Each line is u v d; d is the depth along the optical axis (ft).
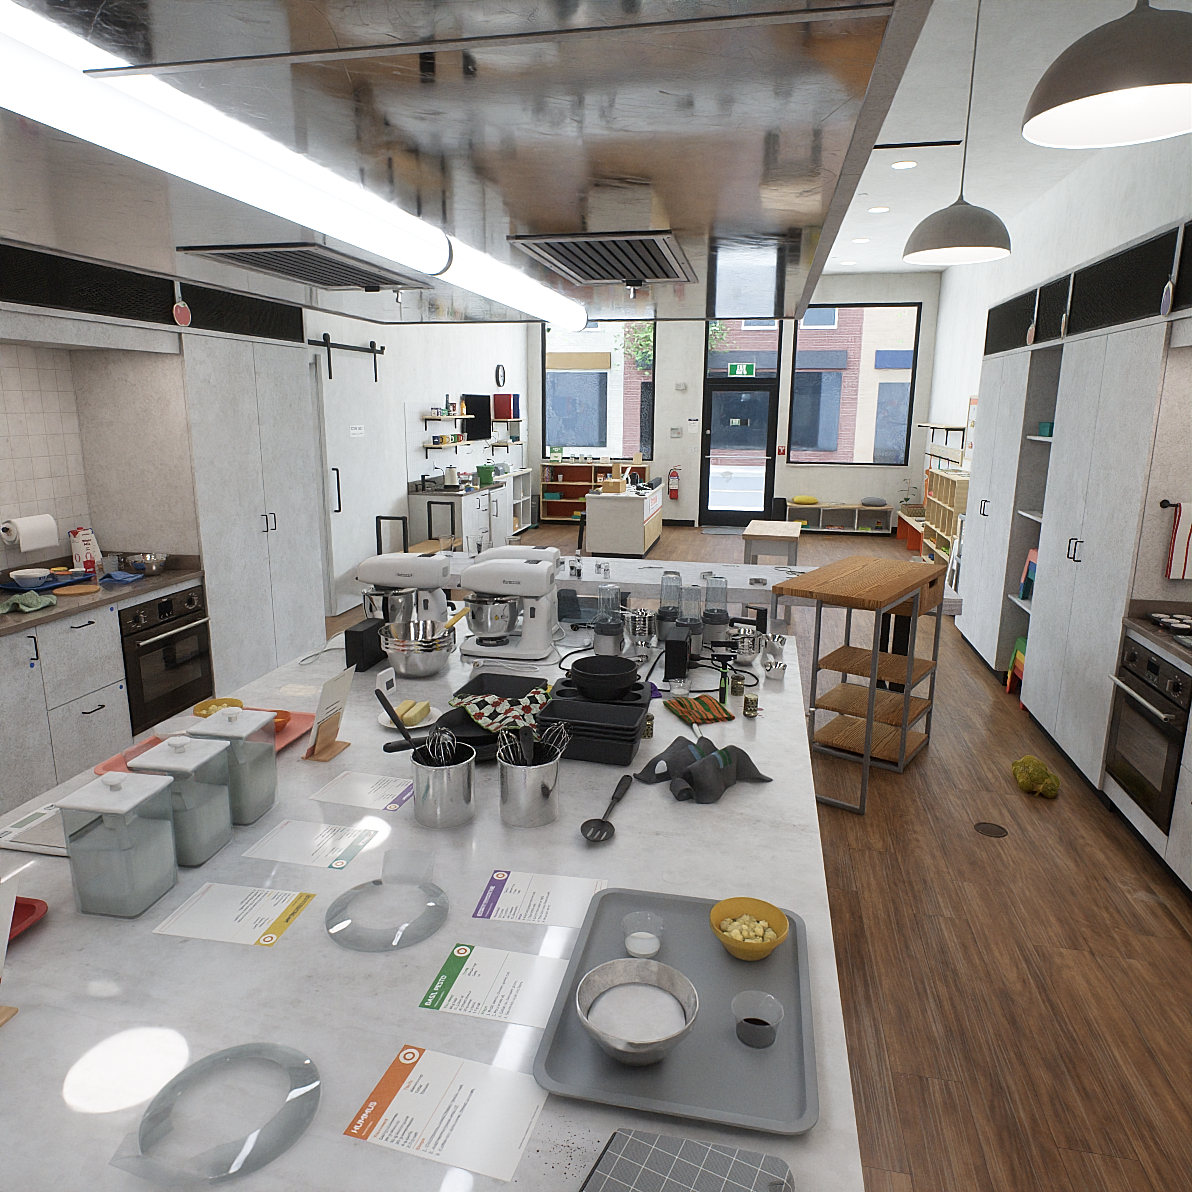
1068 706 13.741
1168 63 5.151
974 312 30.713
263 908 4.638
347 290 7.342
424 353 29.141
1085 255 20.049
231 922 4.511
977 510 20.156
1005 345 18.555
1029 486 17.172
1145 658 11.213
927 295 37.415
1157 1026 8.137
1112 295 12.861
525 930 4.465
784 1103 3.347
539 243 5.191
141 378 14.196
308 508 18.029
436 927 4.485
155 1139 3.183
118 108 2.716
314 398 22.313
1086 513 13.397
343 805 5.841
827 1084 3.464
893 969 8.936
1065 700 13.886
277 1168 3.066
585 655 9.385
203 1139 3.185
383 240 4.657
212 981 4.055
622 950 4.278
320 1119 3.277
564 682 7.823
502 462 36.898
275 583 16.937
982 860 11.103
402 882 4.905
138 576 13.845
